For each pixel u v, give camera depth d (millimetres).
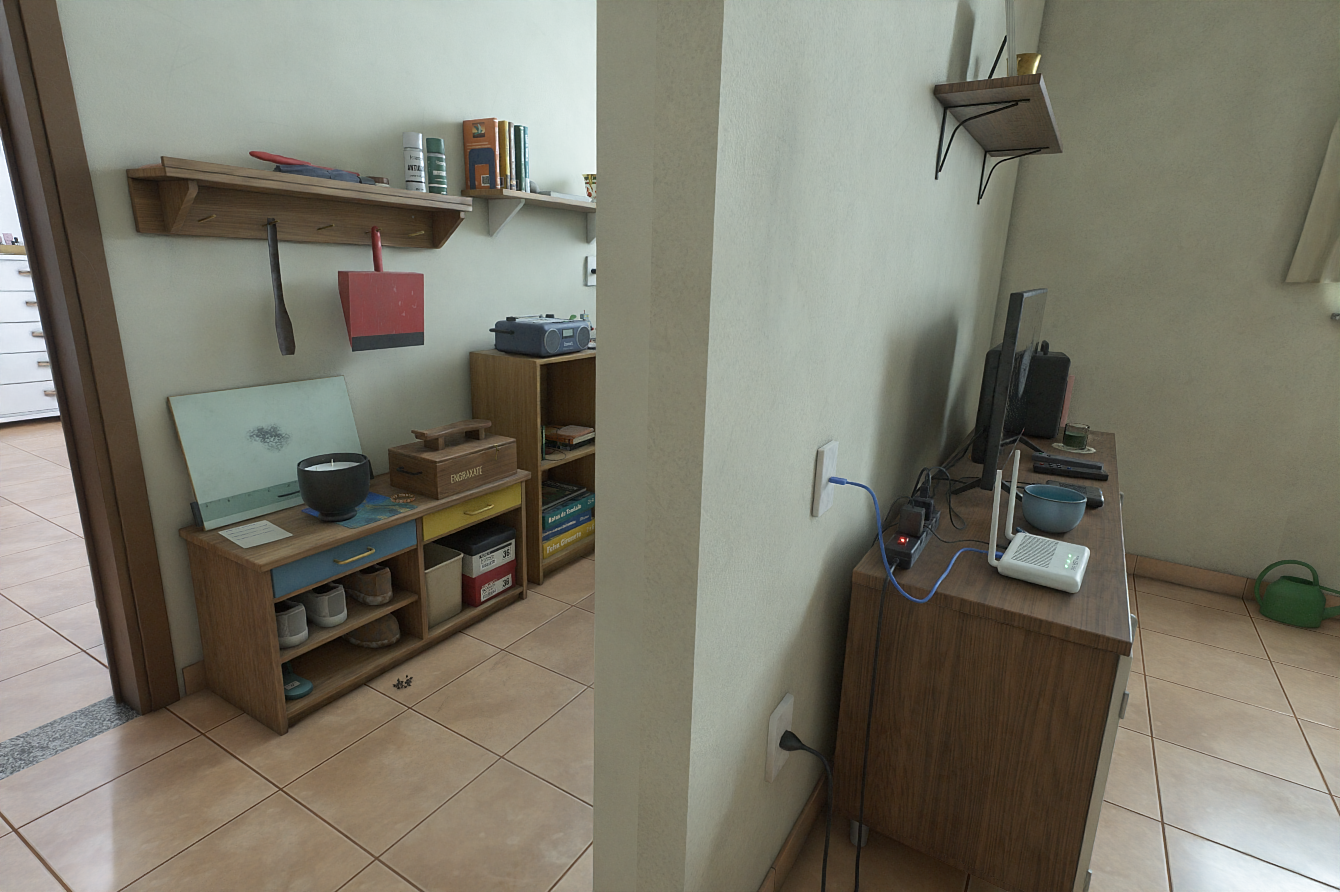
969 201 1864
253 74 1673
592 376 2590
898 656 1204
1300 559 2405
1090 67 2439
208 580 1664
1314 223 2197
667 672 835
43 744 1587
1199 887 1314
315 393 1904
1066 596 1136
